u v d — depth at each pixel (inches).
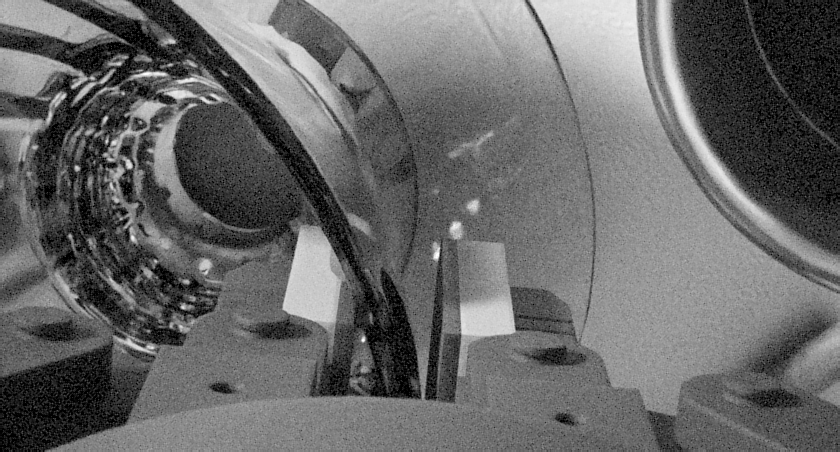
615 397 6.45
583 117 11.58
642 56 6.45
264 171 12.33
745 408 7.08
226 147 12.36
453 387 7.75
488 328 7.80
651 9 6.37
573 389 6.49
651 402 12.00
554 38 11.49
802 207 6.61
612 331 11.94
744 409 7.07
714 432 7.01
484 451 3.62
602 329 11.95
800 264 6.47
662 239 11.66
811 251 6.47
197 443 3.66
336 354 7.72
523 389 6.44
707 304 11.70
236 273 8.72
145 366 7.51
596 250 11.81
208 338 7.25
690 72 6.50
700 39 6.59
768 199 6.54
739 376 7.21
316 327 7.48
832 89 7.24
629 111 11.49
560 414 6.26
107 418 7.05
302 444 3.60
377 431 3.66
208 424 3.75
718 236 11.55
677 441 7.19
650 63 6.42
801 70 7.16
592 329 11.97
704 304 11.71
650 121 11.47
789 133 6.87
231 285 8.56
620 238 11.74
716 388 7.25
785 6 7.23
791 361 11.38
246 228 12.49
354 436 3.64
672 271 11.70
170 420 3.81
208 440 3.67
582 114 11.58
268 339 7.30
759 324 11.64
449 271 8.48
